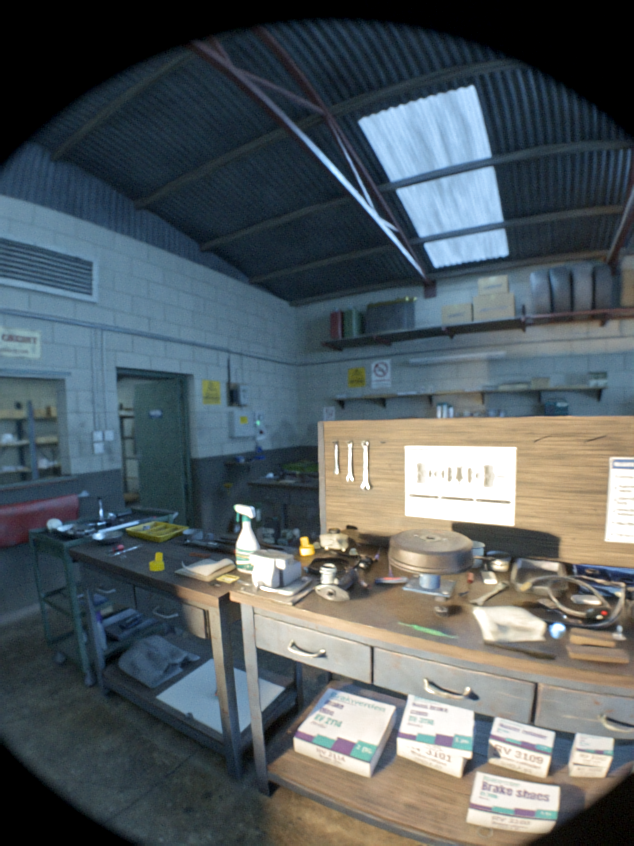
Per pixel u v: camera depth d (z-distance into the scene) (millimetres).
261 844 1114
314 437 6286
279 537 3963
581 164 2831
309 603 1155
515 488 1384
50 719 1645
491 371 4906
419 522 1573
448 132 2728
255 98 1864
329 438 1741
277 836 1152
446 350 5155
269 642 1230
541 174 3035
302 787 1247
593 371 4337
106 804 1203
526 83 2134
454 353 5108
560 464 1304
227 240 4314
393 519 1626
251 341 5314
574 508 1293
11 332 2709
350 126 2752
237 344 5066
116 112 2513
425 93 2384
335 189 3519
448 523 1515
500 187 3284
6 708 1650
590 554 1277
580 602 1062
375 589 1241
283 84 2381
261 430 5346
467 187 3351
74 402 3218
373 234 4242
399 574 1357
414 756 1327
